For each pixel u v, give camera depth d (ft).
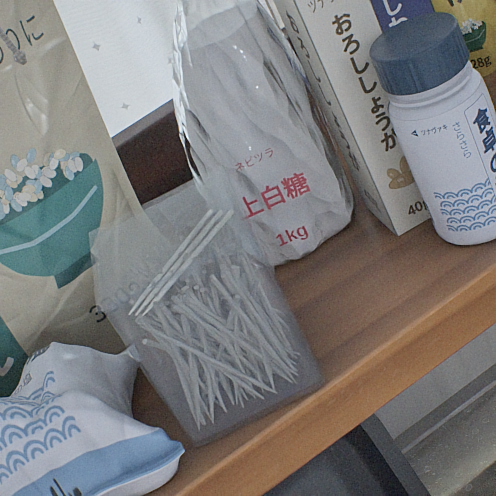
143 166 2.026
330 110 1.642
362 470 2.508
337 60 1.529
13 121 1.579
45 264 1.642
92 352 1.571
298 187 1.687
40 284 1.648
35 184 1.609
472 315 1.538
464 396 2.787
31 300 1.648
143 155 2.018
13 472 1.389
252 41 1.591
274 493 2.452
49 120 1.601
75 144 1.634
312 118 1.675
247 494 1.470
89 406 1.385
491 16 1.953
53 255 1.641
